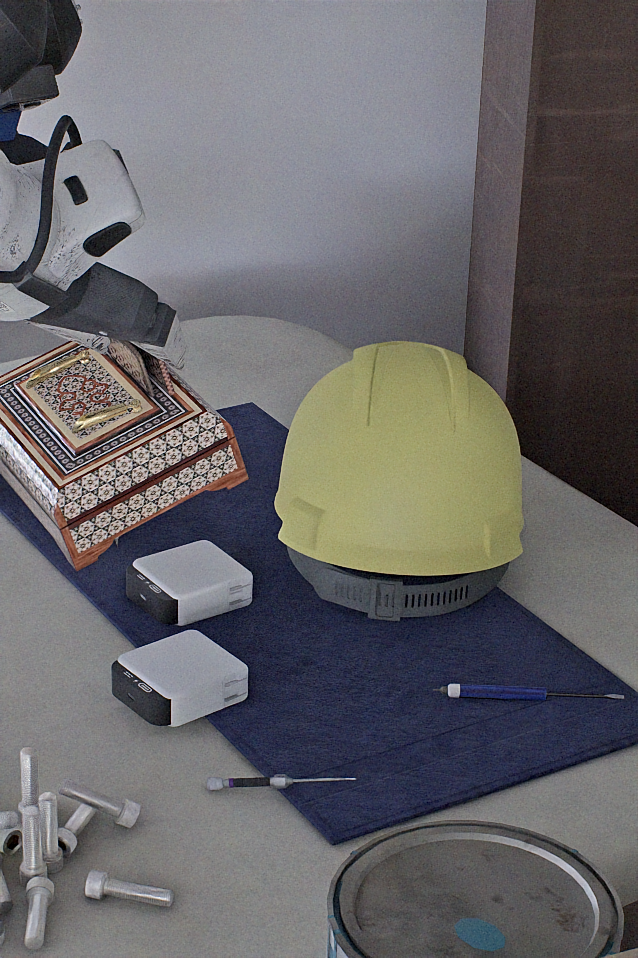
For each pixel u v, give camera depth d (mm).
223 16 2457
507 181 2106
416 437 1750
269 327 2297
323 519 1769
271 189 2529
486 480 1771
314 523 1771
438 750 1611
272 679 1690
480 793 1566
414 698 1673
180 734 1630
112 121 2467
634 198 2173
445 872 1299
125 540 1880
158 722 1620
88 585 1810
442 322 2622
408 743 1618
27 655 1721
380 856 1308
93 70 2445
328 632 1755
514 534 1799
